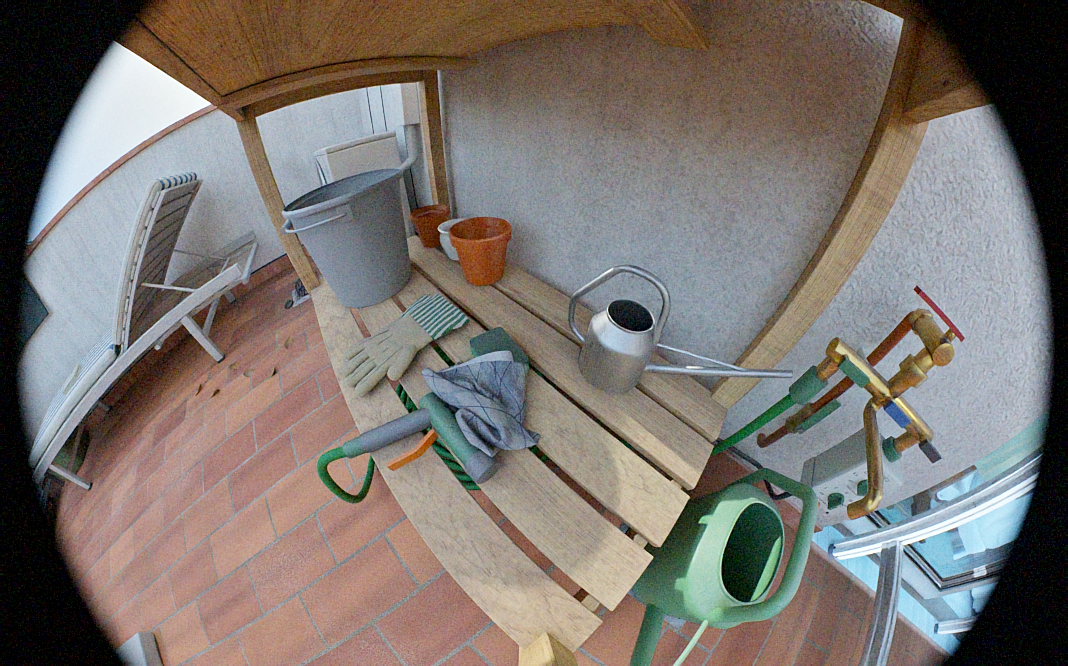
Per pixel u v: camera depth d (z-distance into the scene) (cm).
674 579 25.3
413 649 25.5
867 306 17.5
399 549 39.1
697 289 38.4
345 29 10.9
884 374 17.3
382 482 48.2
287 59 11.3
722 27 12.5
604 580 22.2
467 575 22.2
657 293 44.9
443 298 50.7
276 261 105.2
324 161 60.6
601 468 31.9
